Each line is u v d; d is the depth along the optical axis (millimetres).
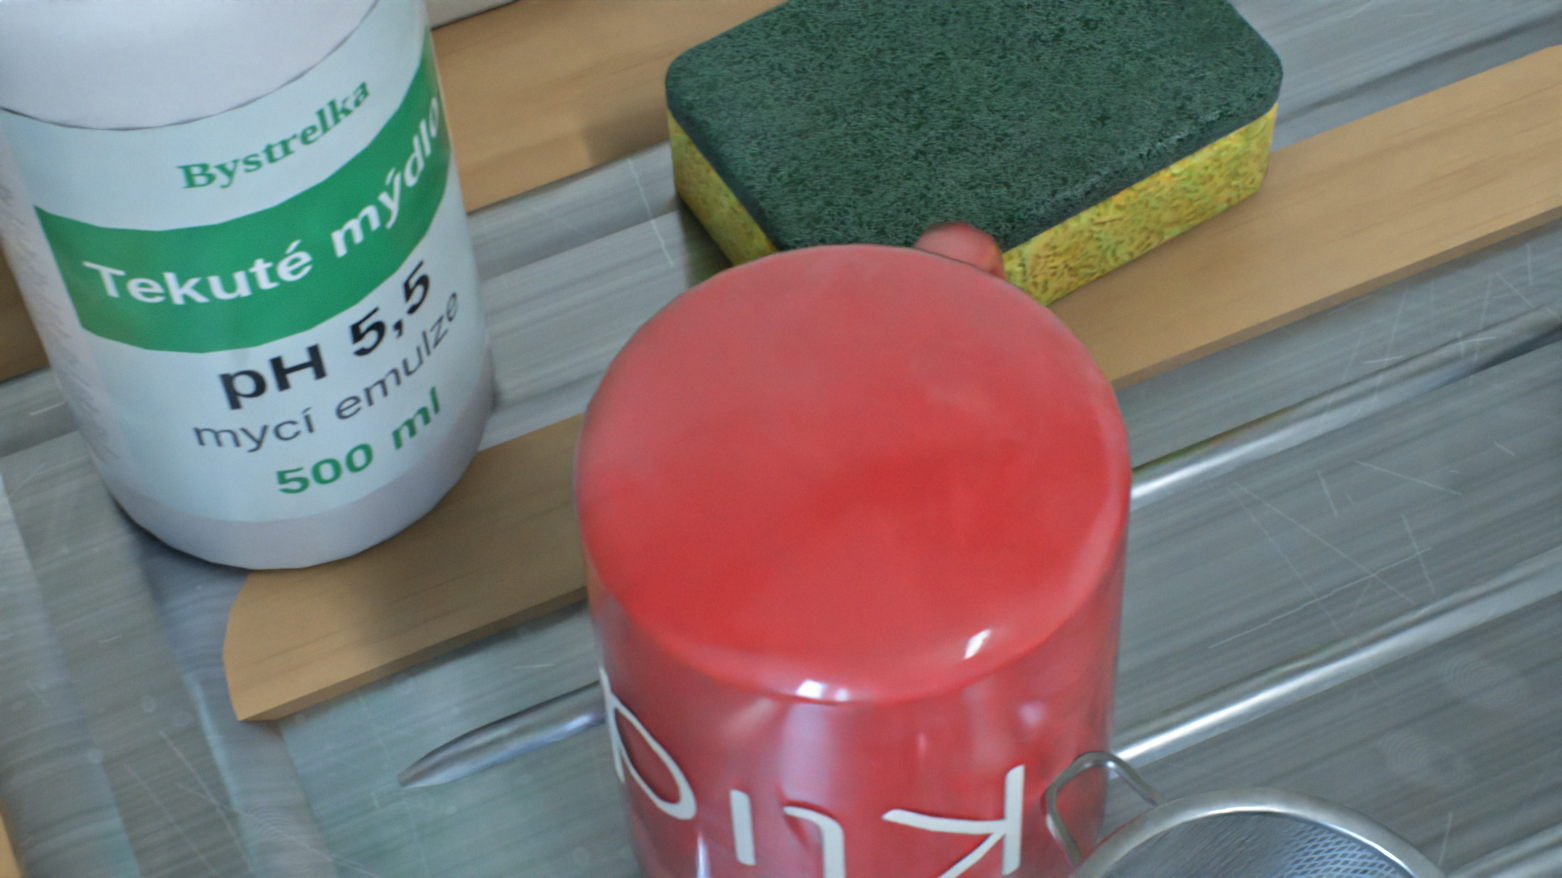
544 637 508
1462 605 501
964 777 416
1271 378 532
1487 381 529
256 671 502
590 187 553
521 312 539
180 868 479
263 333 450
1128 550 513
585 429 419
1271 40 568
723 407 416
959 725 403
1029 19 531
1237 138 527
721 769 418
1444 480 518
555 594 508
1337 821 436
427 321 476
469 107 571
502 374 532
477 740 494
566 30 581
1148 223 531
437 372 488
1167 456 521
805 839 427
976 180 511
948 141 516
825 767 408
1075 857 431
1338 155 555
